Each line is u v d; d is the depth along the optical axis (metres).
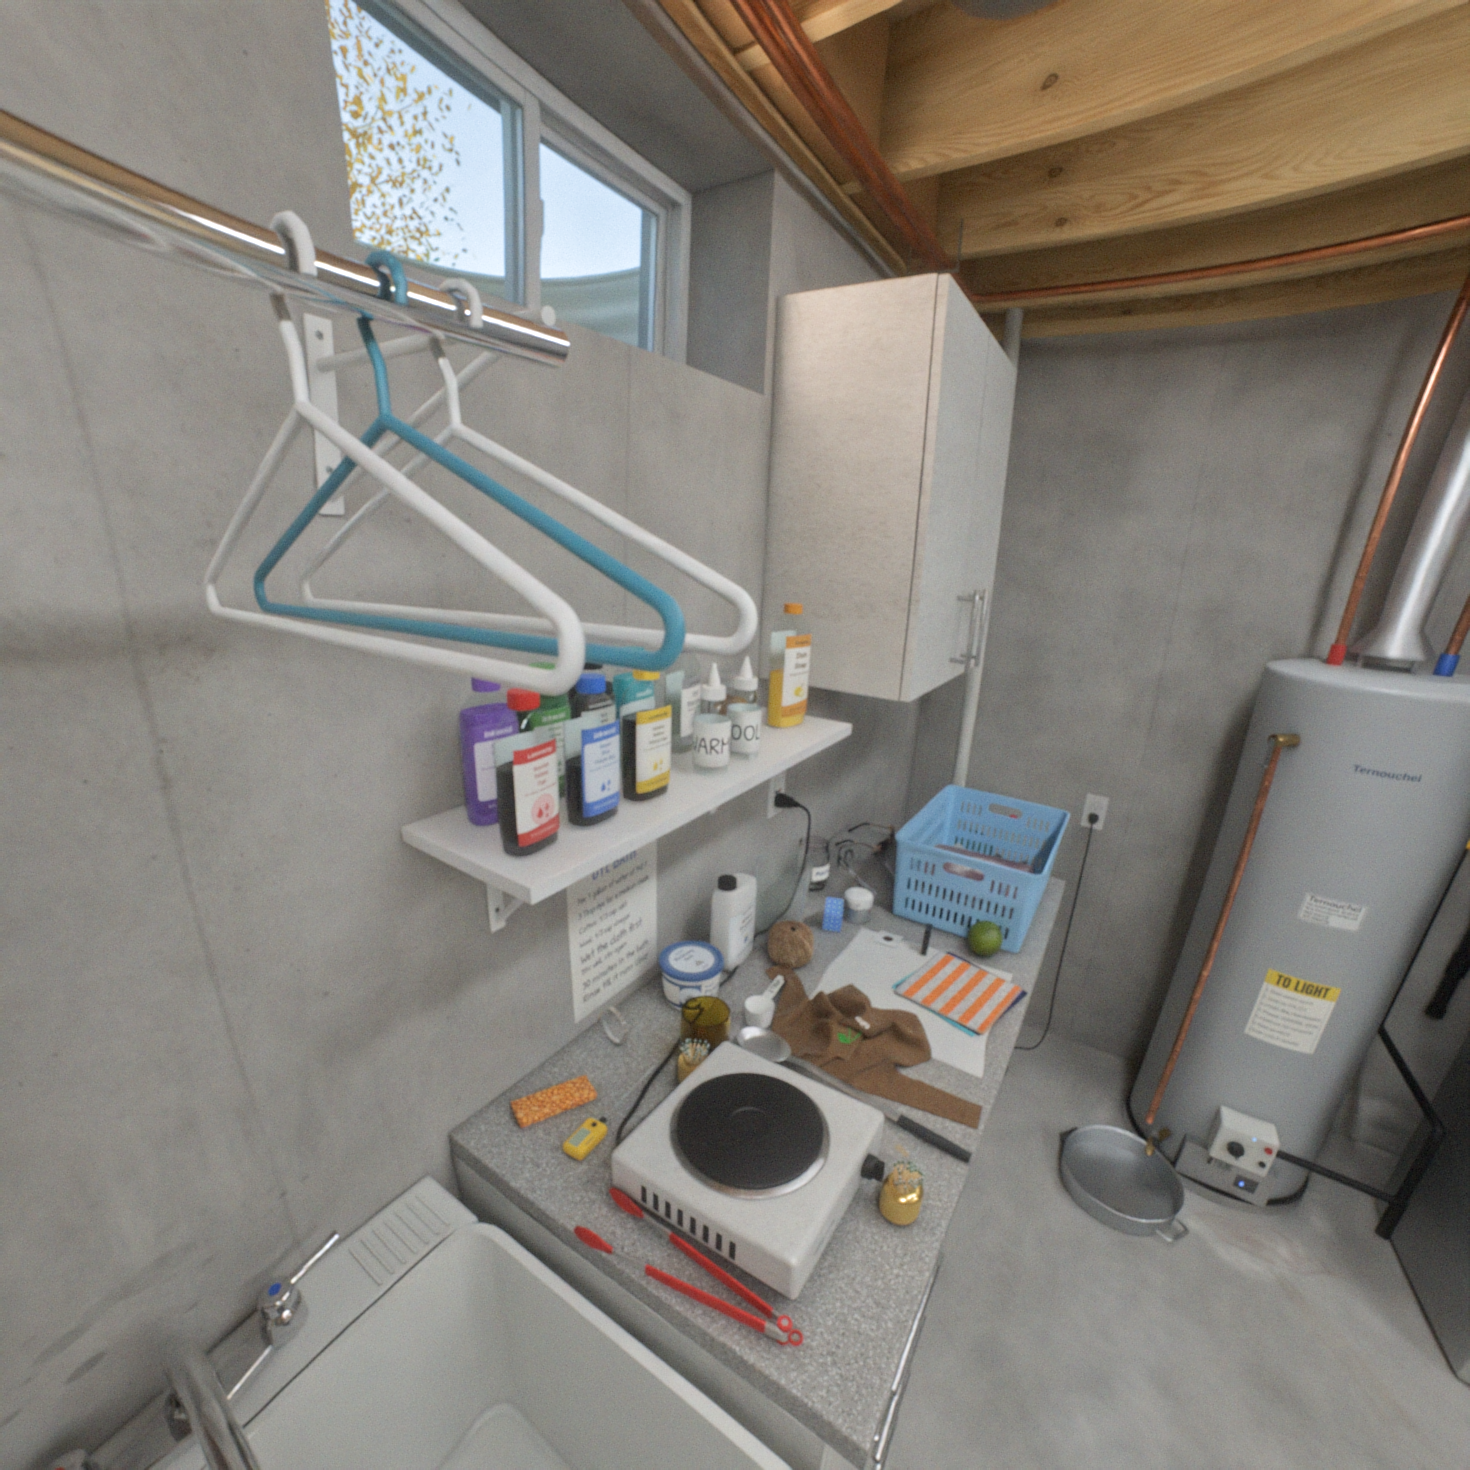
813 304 1.089
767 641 1.308
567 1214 0.757
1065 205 1.331
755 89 0.941
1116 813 2.106
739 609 0.300
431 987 0.800
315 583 0.588
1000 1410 1.256
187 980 0.551
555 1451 0.790
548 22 0.748
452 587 0.718
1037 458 1.980
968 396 1.160
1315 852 1.420
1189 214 1.227
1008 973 1.268
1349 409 1.548
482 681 0.692
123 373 0.436
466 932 0.834
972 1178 1.799
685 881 1.266
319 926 0.657
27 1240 0.489
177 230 0.233
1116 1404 1.272
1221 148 1.182
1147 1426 1.242
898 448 1.079
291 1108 0.659
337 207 0.525
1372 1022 1.484
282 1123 0.652
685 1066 0.952
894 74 1.113
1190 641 1.871
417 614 0.415
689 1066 0.950
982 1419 1.241
